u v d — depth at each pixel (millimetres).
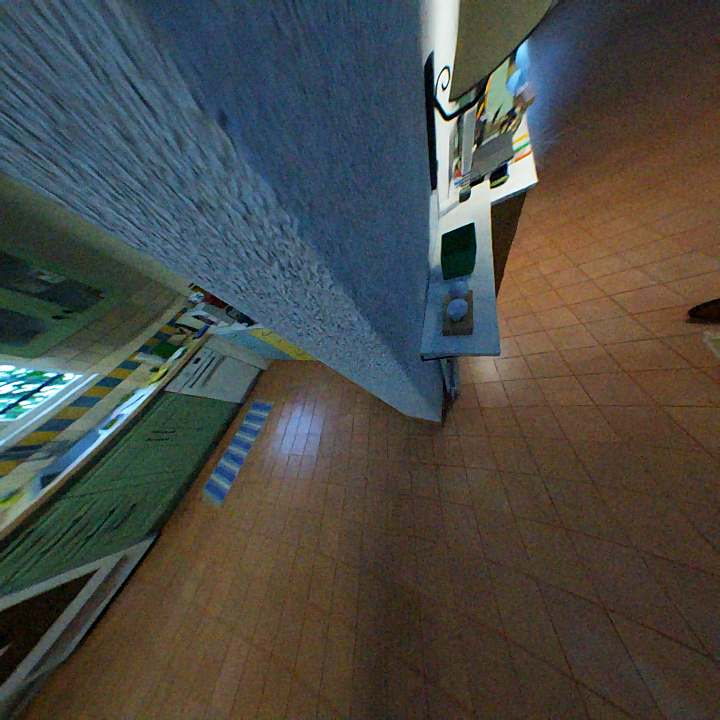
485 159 1117
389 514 1208
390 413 1553
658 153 1697
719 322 1057
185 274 274
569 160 2125
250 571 1450
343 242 207
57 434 1879
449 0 862
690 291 1157
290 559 1357
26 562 1586
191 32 105
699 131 1645
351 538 1243
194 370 2141
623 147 1885
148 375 2235
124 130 137
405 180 417
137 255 1911
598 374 1112
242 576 1461
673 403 968
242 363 2562
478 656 867
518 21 452
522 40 465
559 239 1682
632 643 770
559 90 2908
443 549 1030
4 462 1755
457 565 985
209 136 123
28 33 118
